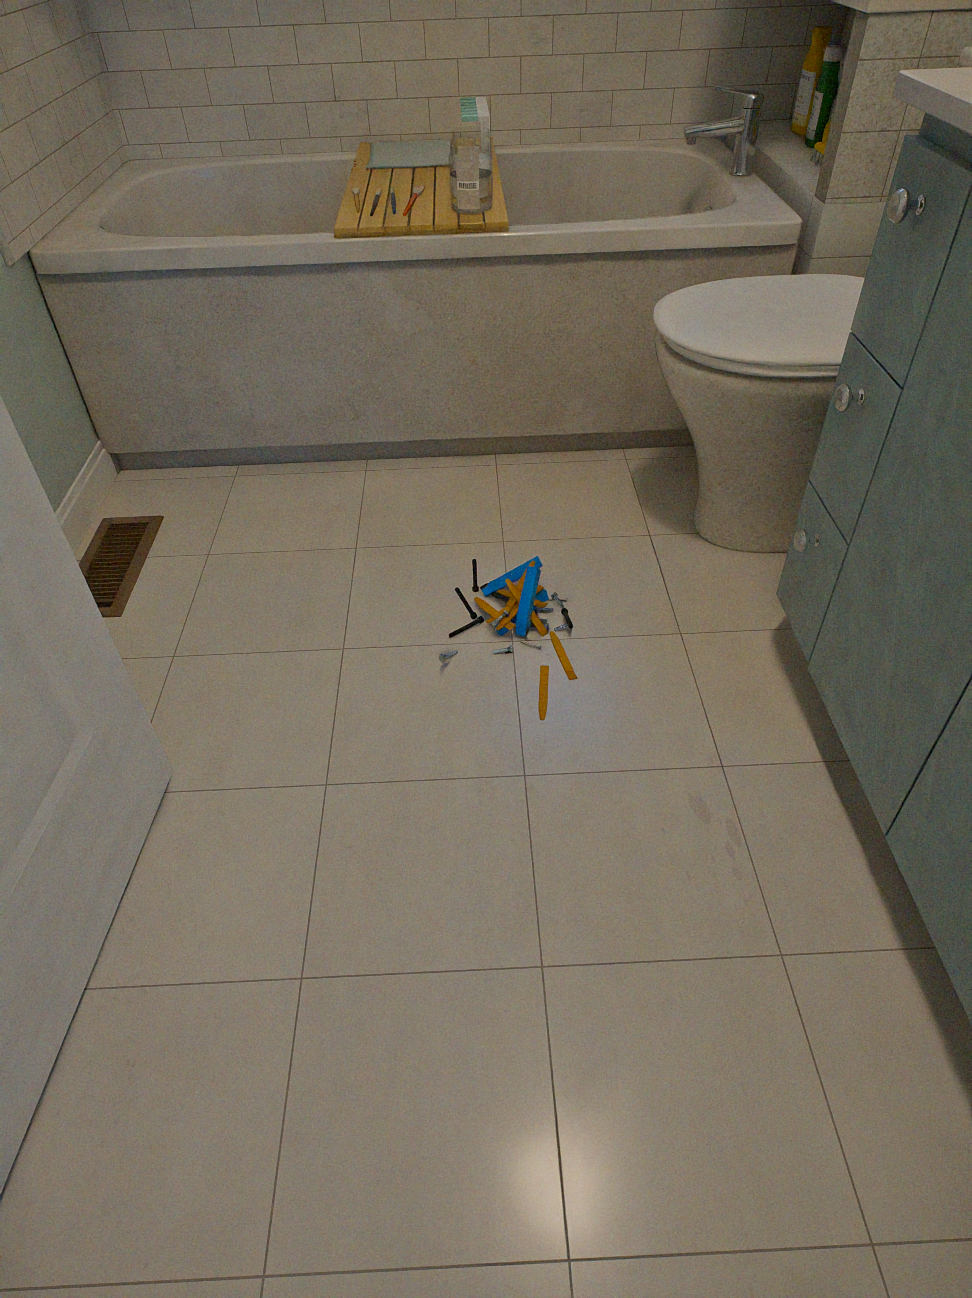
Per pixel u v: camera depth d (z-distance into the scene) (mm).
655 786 1244
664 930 1076
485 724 1344
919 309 919
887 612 1021
